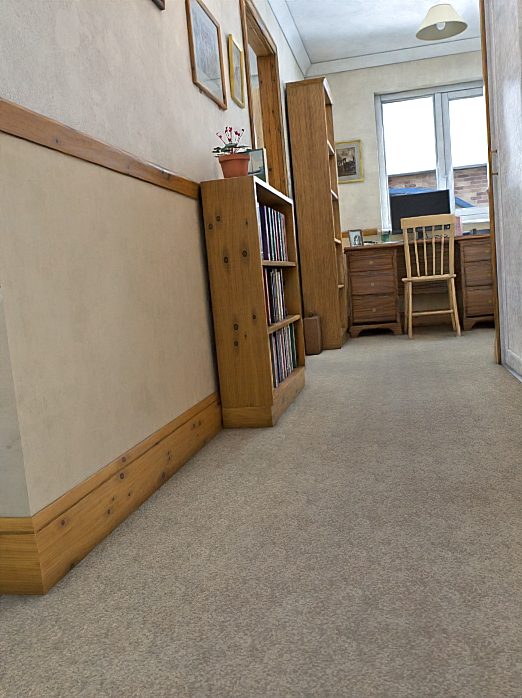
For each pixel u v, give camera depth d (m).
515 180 2.826
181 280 2.147
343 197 5.889
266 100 4.294
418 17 4.886
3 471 1.213
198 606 1.115
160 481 1.809
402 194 5.602
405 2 4.588
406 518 1.423
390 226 5.951
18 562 1.211
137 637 1.033
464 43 5.478
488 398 2.581
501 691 0.826
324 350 4.708
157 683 0.907
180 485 1.805
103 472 1.499
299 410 2.674
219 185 2.345
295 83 4.543
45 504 1.264
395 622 1.009
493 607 1.028
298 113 4.577
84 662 0.975
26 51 1.302
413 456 1.883
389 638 0.967
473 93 5.676
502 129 3.063
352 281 5.342
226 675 0.912
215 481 1.813
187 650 0.983
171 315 2.031
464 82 5.672
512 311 3.110
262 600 1.116
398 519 1.422
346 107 5.786
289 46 5.016
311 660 0.929
